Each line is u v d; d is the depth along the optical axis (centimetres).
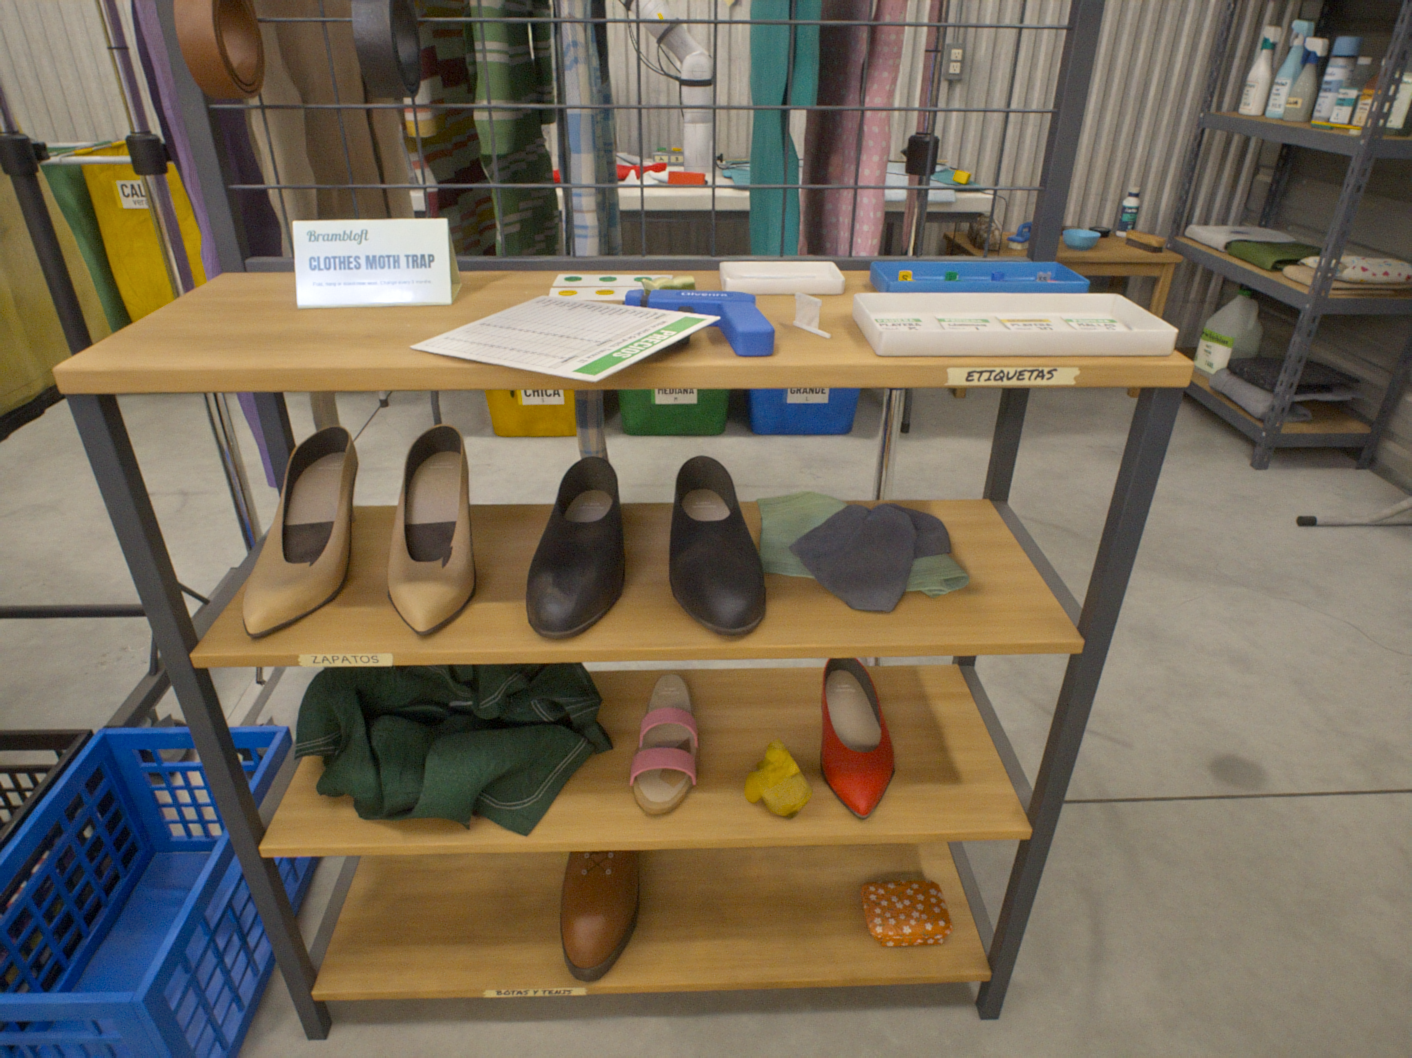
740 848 128.0
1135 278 334.4
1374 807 148.4
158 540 77.4
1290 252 268.3
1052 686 175.9
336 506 94.9
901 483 254.2
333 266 81.8
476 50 92.2
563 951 110.4
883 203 103.1
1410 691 175.0
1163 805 148.8
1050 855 139.6
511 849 96.4
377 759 99.7
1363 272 236.2
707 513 101.5
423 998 118.0
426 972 110.5
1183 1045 113.0
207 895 103.2
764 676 121.1
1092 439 283.1
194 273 280.7
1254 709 170.1
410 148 100.0
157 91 94.4
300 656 82.4
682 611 88.8
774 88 103.8
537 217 126.6
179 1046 96.6
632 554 98.3
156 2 81.2
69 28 280.3
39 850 114.4
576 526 91.7
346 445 101.5
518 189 115.1
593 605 85.3
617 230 146.7
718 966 111.7
